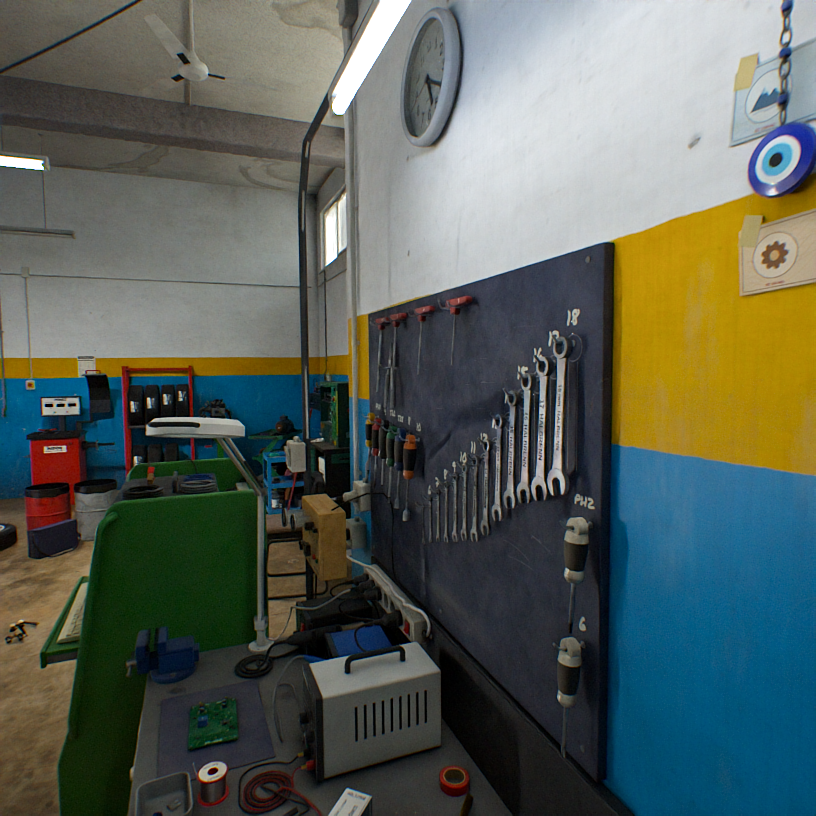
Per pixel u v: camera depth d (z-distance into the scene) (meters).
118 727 1.545
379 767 1.073
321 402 5.896
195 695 1.312
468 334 1.055
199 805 0.984
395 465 1.345
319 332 8.589
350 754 1.047
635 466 0.692
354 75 1.001
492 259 0.998
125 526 1.523
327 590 4.085
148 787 0.988
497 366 0.960
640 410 0.681
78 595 1.853
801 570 0.506
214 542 1.612
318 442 5.630
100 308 7.517
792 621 0.515
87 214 7.398
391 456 1.396
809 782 0.505
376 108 1.563
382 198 1.541
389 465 1.400
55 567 4.709
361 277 1.750
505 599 0.960
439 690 1.110
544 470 0.801
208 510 1.601
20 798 2.171
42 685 2.948
